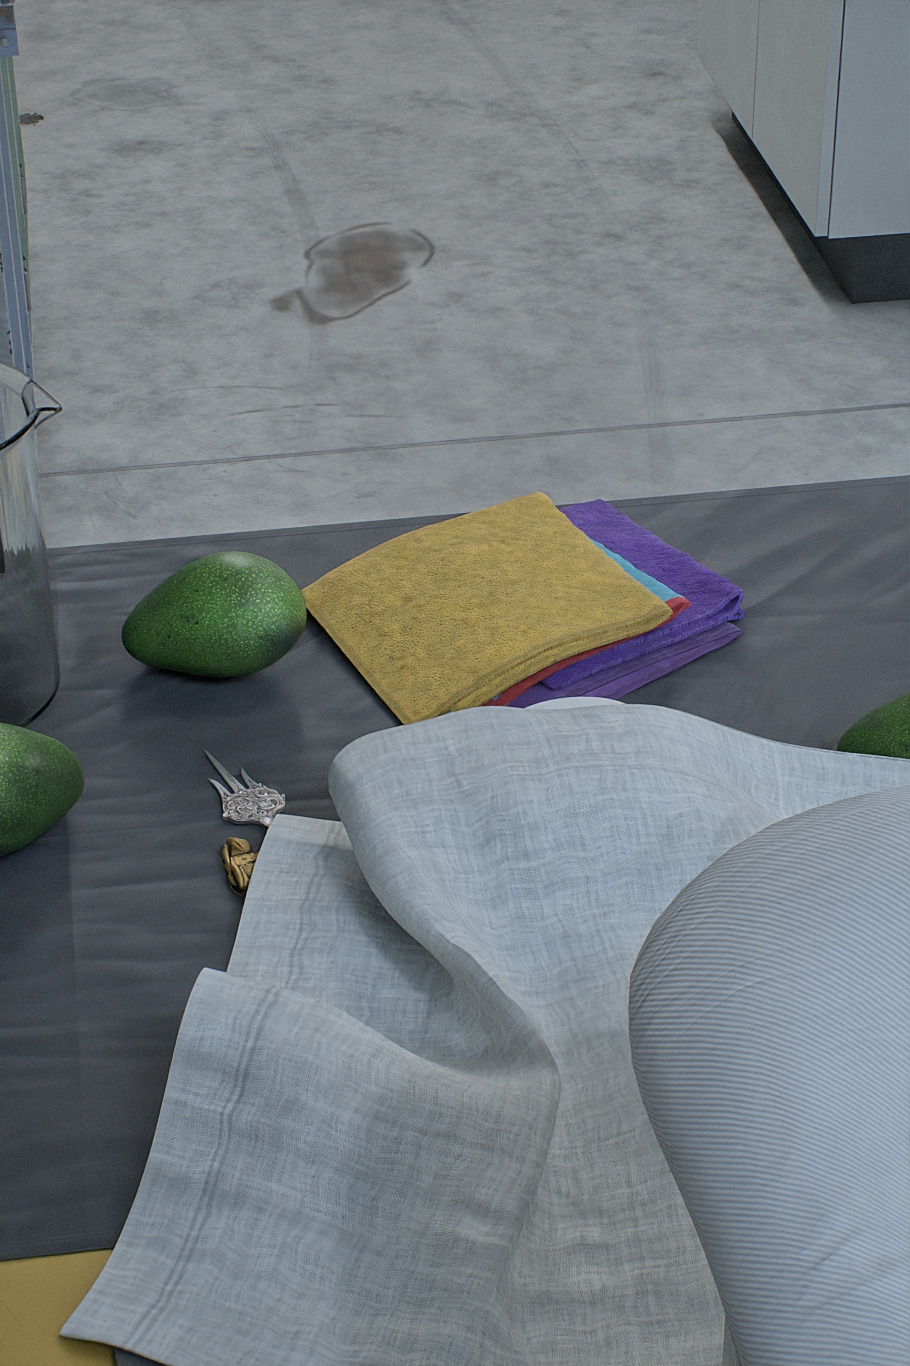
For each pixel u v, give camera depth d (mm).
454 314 3602
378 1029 1022
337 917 1074
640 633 1238
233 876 1107
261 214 3894
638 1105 975
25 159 4081
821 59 3442
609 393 3401
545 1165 959
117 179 4010
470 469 3235
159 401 3395
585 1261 917
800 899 643
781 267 3719
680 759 1075
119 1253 923
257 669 1223
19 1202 953
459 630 1231
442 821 1058
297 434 3316
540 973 1037
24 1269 927
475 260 3750
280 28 4564
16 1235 939
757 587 1304
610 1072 991
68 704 1224
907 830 650
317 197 3945
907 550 1333
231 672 1219
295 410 3371
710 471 3225
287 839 1117
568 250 3775
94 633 1275
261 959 1062
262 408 3376
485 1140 918
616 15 4602
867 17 3393
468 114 4219
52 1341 898
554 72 4372
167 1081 940
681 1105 628
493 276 3704
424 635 1235
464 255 3764
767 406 3366
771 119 3721
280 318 3597
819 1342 566
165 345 3531
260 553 1337
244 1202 919
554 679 1220
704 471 3225
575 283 3682
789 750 1117
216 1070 934
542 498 1319
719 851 1045
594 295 3648
